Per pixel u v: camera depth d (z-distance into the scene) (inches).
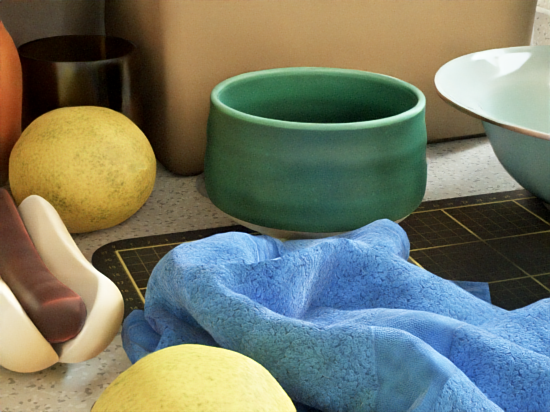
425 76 30.17
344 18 28.42
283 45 27.98
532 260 23.61
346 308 19.00
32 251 20.39
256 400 13.68
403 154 22.89
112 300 18.24
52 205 23.22
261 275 17.45
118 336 20.43
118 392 13.90
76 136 22.98
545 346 18.13
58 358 18.38
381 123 22.31
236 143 22.79
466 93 26.24
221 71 27.54
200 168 28.35
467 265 23.31
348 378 15.91
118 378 14.44
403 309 18.11
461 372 15.44
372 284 19.06
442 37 29.91
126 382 14.01
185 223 25.57
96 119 23.32
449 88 25.90
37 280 18.79
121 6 29.65
